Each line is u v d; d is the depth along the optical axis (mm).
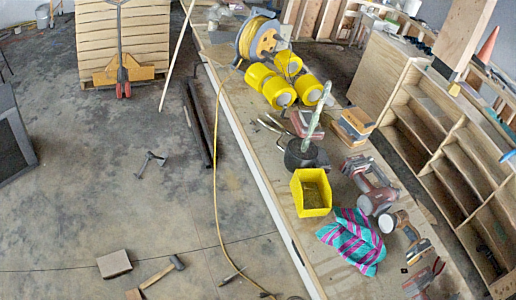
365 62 2900
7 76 2548
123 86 2581
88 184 1885
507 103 2918
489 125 1896
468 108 1992
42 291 1213
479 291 1758
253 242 1877
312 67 3889
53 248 1450
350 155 1244
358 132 1208
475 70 3337
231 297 1565
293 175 1018
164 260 1644
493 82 3161
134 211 1839
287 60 1536
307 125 1246
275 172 1087
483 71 3364
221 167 2295
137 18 2504
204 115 2706
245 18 2181
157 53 2800
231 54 1683
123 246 1633
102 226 1687
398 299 776
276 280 1703
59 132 2159
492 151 1929
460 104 1993
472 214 1917
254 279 1683
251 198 2139
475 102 2235
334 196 1057
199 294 1537
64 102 2443
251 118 1288
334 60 4247
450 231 2232
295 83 1441
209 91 2999
